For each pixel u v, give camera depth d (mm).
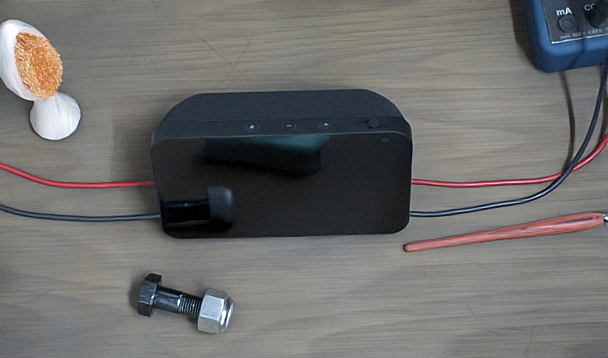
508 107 846
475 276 813
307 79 854
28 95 777
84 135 845
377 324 805
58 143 843
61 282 816
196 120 765
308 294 811
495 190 829
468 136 840
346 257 818
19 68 743
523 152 836
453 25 863
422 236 821
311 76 854
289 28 864
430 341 802
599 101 806
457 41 860
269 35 863
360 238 821
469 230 822
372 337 803
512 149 837
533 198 824
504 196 828
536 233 813
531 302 808
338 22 865
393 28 863
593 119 812
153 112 848
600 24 818
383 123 757
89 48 862
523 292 810
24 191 834
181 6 870
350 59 857
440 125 843
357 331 804
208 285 814
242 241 822
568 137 839
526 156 836
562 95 847
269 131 755
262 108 781
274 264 817
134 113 848
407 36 861
